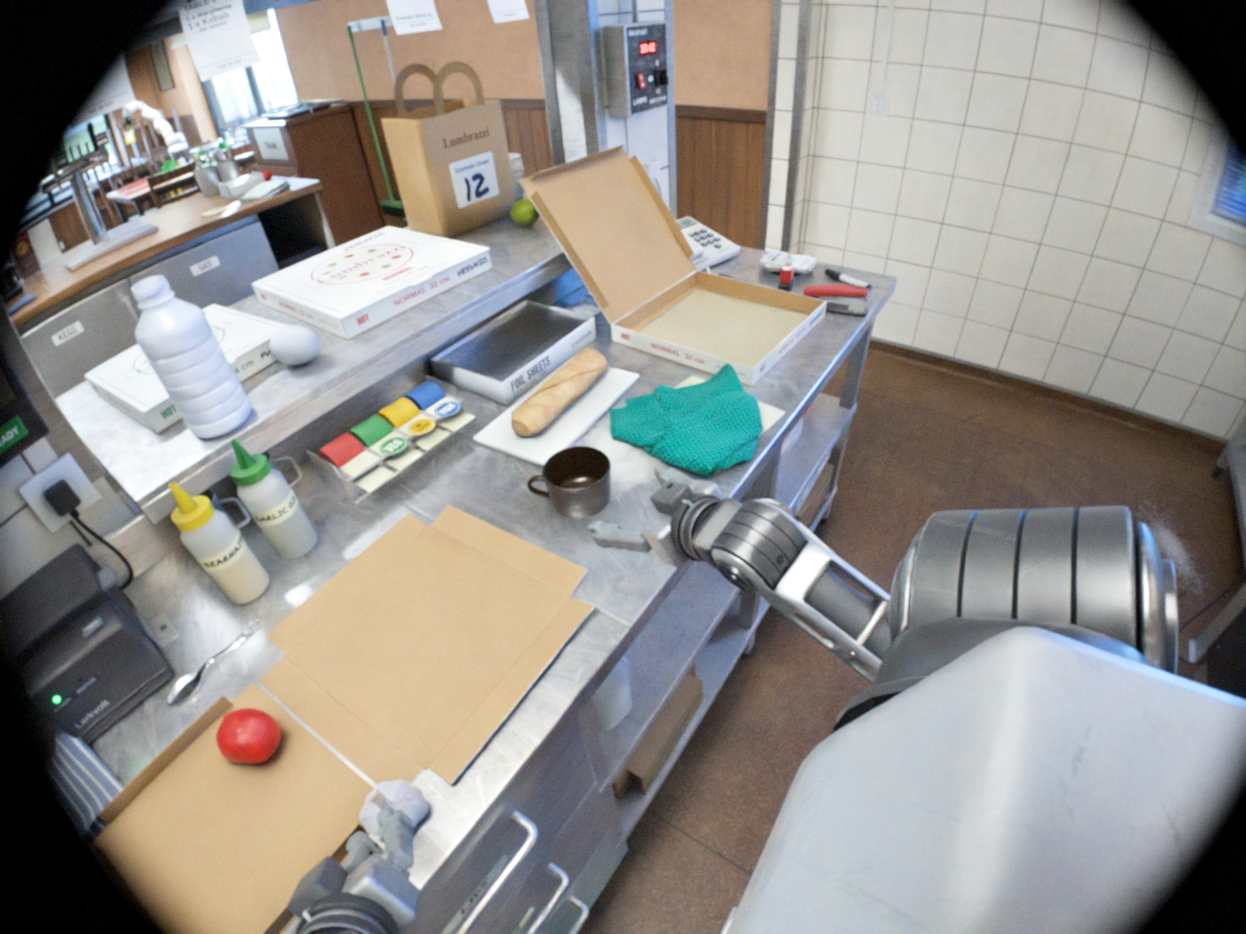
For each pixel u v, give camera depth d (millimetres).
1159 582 190
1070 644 137
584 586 756
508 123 3260
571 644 692
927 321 2646
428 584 766
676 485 590
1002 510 246
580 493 807
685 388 1089
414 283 1011
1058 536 212
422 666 674
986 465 2222
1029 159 2038
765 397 1062
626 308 1250
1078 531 209
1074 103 1841
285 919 461
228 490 881
